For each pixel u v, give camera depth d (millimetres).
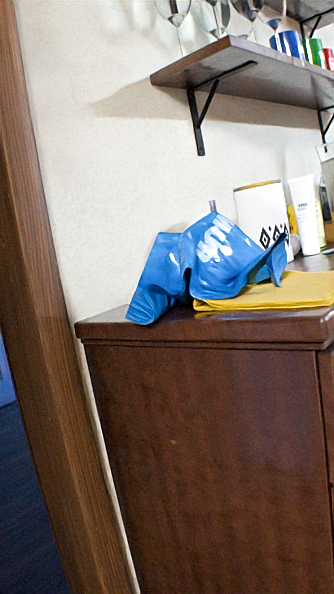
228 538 617
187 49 1011
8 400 3394
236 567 619
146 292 601
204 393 592
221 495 609
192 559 684
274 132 1281
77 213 769
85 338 732
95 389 761
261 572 587
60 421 712
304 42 1139
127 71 869
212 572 657
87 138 791
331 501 497
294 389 497
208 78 941
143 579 797
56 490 782
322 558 511
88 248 783
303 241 929
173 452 659
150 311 625
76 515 752
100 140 812
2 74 658
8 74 663
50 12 739
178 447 649
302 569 536
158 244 706
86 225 782
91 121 799
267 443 537
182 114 984
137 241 868
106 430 766
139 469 725
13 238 696
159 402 657
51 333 706
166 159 938
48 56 735
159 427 668
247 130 1174
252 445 554
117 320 678
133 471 738
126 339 662
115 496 796
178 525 688
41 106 723
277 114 1303
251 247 633
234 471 584
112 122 835
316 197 1461
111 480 792
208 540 648
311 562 524
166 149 940
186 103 996
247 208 877
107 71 831
